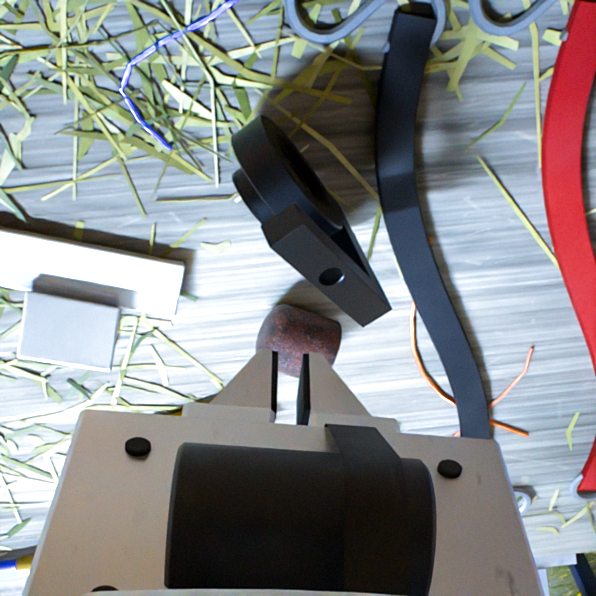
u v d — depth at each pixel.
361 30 0.348
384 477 0.169
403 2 0.341
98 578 0.163
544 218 0.423
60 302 0.402
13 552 0.564
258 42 0.347
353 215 0.410
